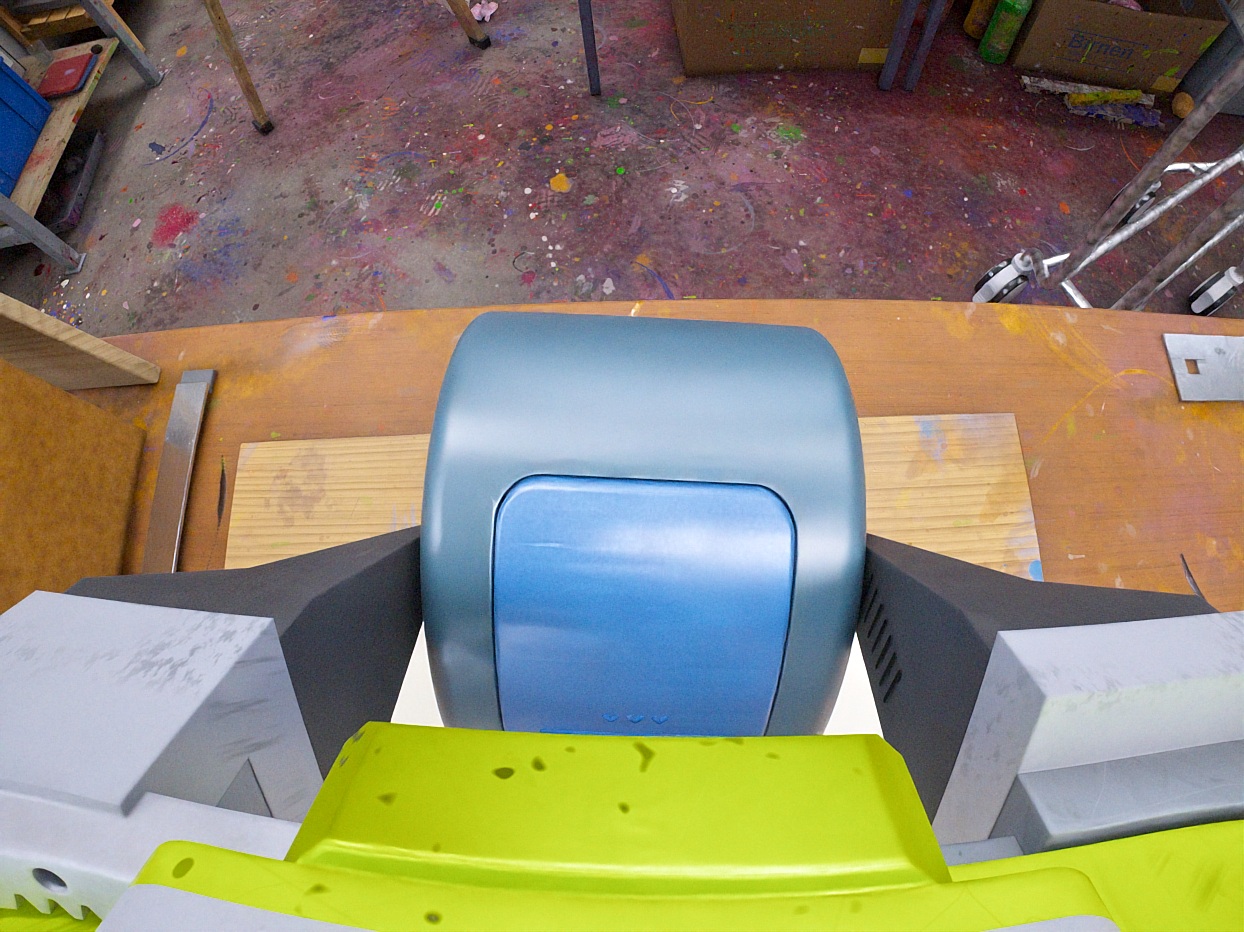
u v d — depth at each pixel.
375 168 1.498
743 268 1.350
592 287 1.355
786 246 1.362
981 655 0.066
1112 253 1.328
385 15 1.696
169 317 1.409
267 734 0.063
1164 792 0.051
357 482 0.326
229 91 1.650
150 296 1.434
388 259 1.409
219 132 1.595
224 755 0.055
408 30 1.662
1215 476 0.312
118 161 1.607
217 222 1.488
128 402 0.364
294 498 0.326
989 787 0.061
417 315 0.368
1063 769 0.056
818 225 1.376
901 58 1.534
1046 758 0.056
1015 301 1.299
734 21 1.370
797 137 1.456
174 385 0.365
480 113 1.531
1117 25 1.313
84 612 0.064
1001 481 0.308
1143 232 1.344
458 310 0.367
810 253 1.355
